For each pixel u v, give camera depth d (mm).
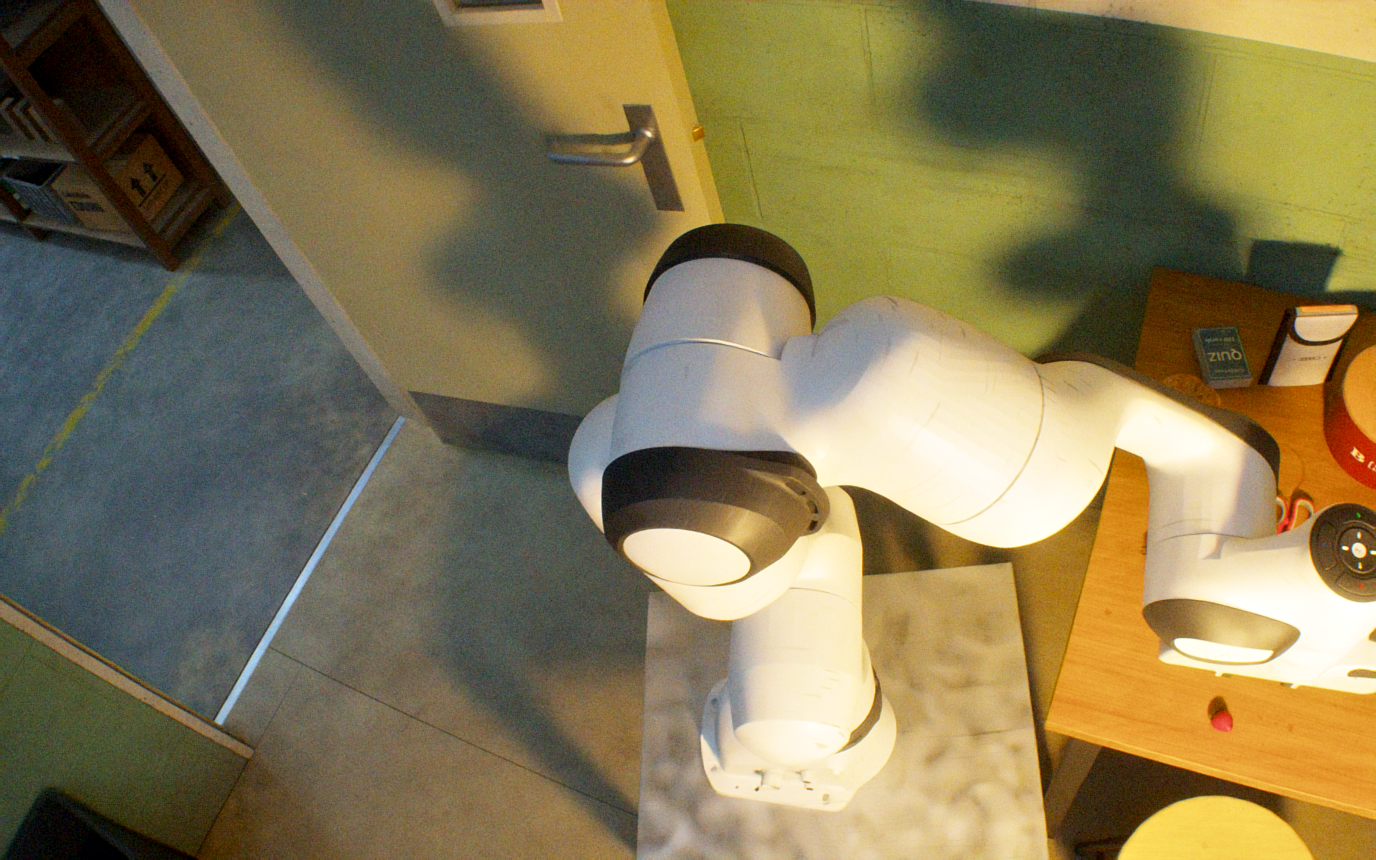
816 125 1460
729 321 538
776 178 1592
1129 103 1194
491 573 2217
